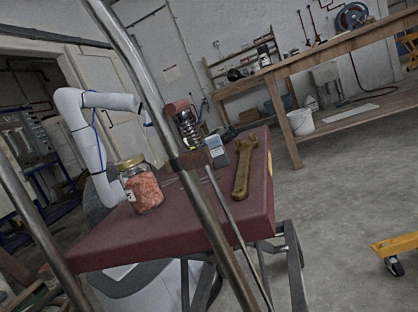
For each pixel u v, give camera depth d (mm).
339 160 1903
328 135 2537
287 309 915
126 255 473
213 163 681
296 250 914
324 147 2271
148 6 4104
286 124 1954
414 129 1907
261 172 539
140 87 295
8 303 1675
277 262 1155
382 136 2012
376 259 968
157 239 443
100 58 3392
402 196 1249
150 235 458
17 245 2952
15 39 2340
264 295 343
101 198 1032
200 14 3952
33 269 2211
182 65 4261
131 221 564
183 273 745
